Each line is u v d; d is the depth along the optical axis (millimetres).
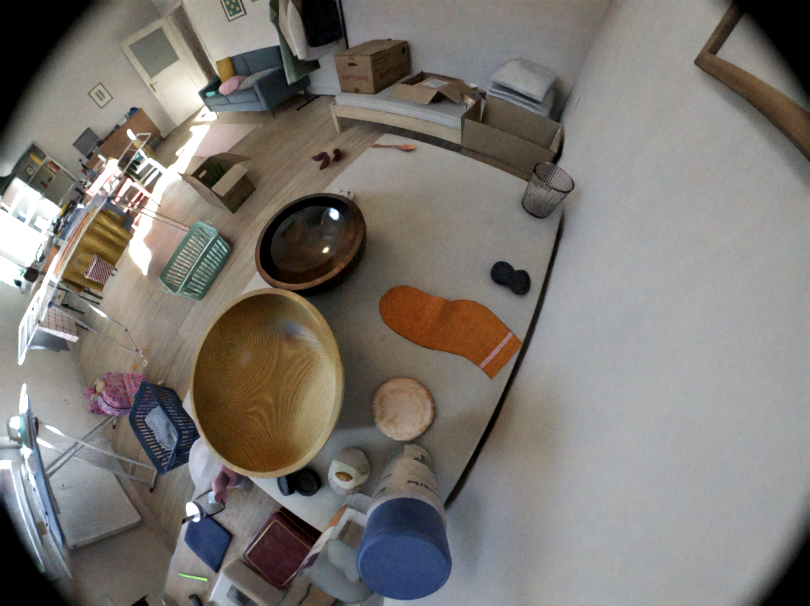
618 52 291
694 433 59
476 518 201
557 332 271
